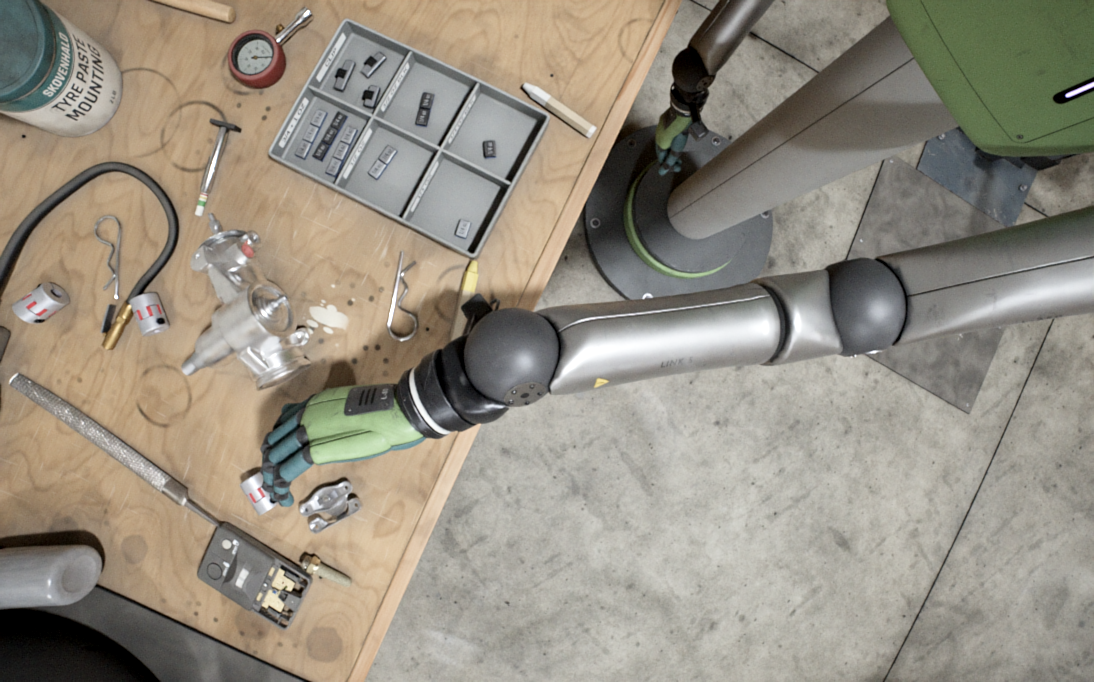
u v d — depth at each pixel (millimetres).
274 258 545
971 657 1604
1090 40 321
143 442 541
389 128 533
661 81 1444
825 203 1494
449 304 561
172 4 512
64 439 534
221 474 550
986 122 405
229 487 551
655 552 1500
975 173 1521
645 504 1492
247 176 539
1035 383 1577
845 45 1480
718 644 1530
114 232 529
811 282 439
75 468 537
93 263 529
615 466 1480
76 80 467
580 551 1484
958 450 1565
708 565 1514
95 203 526
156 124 528
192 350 542
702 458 1498
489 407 378
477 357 370
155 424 542
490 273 562
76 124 499
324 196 546
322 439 388
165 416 542
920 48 411
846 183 1497
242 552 536
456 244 556
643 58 564
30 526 535
